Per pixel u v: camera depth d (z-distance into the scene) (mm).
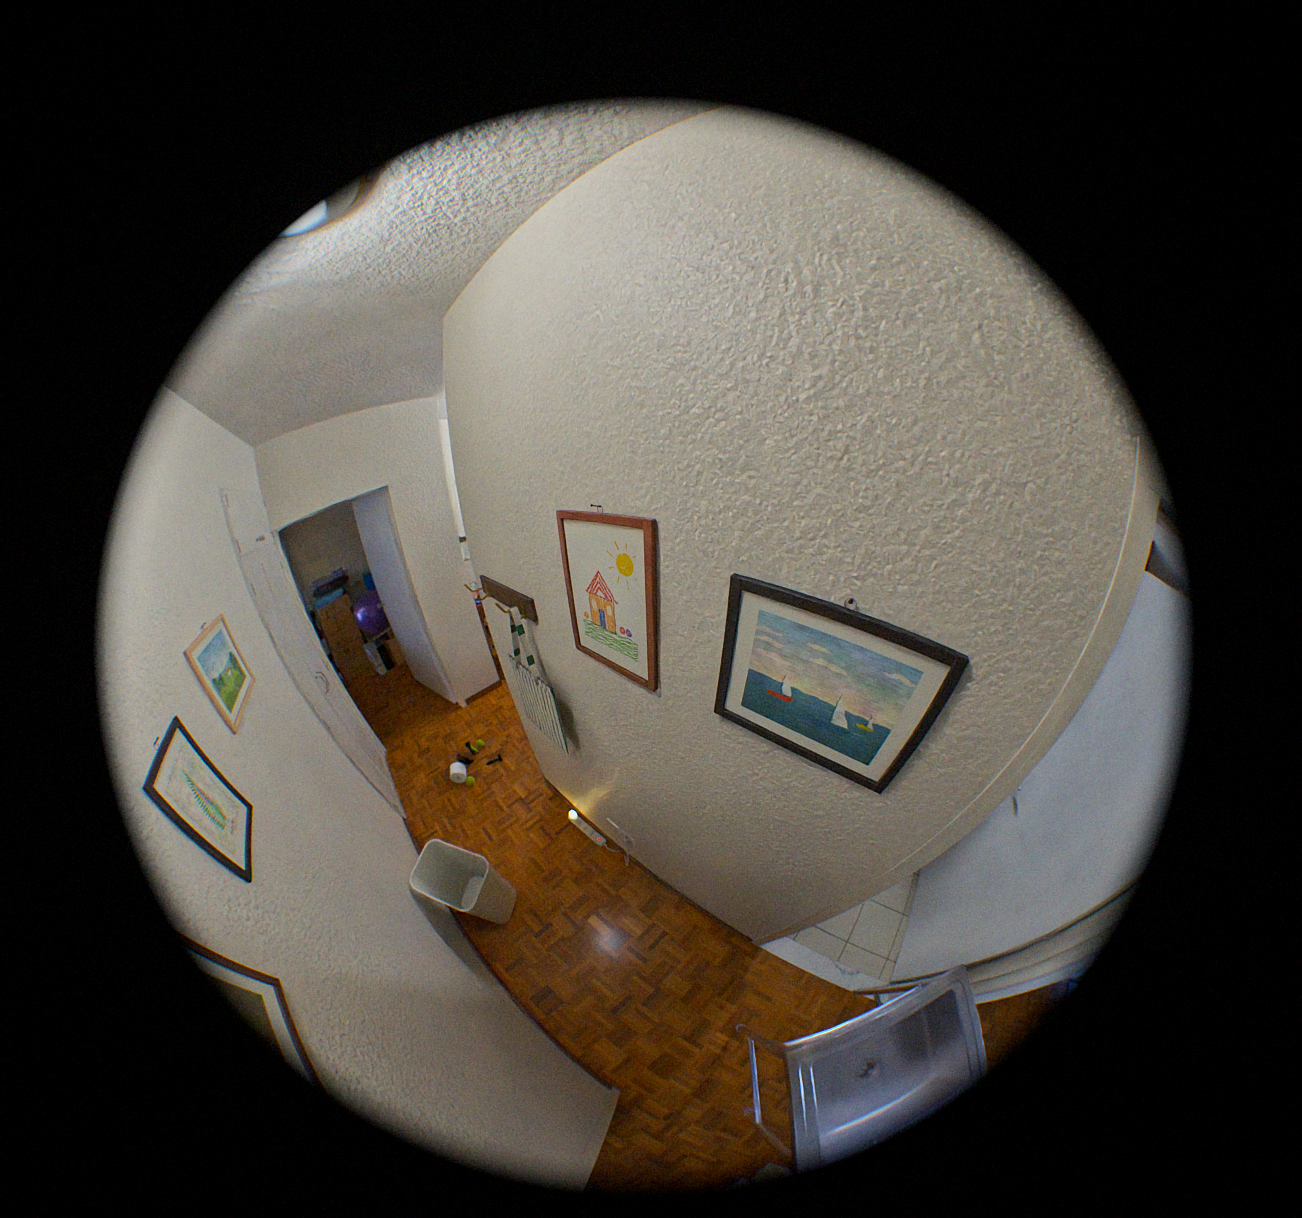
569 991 925
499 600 1077
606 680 822
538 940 1150
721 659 512
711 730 628
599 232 233
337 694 1594
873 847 445
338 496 1306
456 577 2249
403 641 2639
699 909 1282
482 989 717
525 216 235
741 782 635
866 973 803
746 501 379
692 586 505
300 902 296
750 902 895
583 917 1286
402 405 1363
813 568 359
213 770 226
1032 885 328
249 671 542
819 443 280
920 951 687
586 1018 805
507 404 601
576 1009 844
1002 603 201
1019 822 581
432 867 1129
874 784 393
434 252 258
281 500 987
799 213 101
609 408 439
